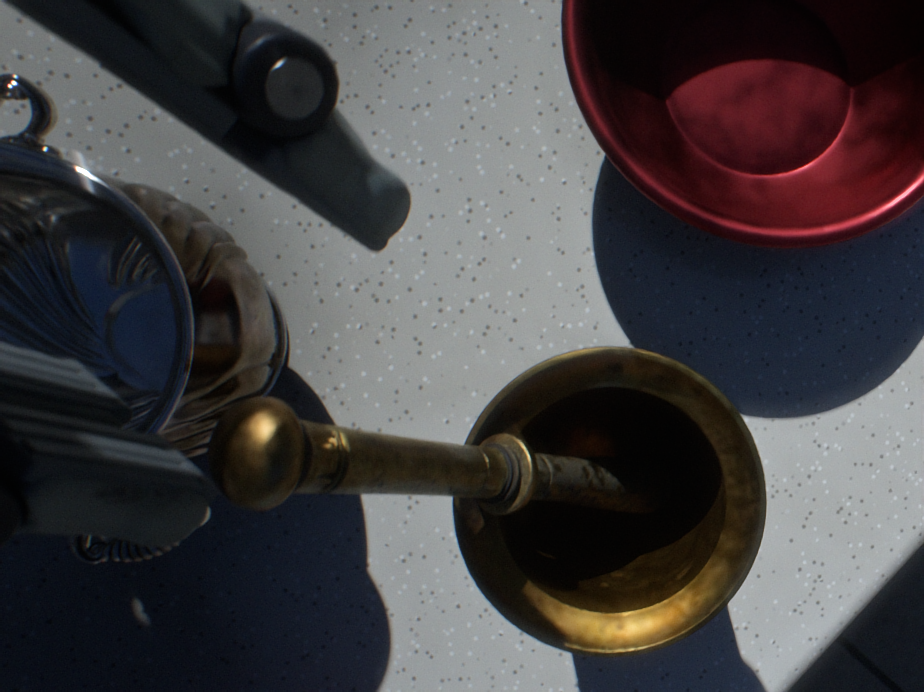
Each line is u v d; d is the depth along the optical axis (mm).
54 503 92
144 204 193
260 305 221
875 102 330
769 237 276
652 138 296
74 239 219
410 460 164
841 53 330
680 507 292
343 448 145
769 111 322
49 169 170
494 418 210
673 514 293
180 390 184
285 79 92
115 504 99
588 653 224
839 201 314
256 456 126
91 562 197
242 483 126
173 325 238
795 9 320
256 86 90
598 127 252
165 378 238
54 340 223
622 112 282
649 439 295
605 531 290
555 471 221
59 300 220
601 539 287
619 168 257
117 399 119
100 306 229
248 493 127
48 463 90
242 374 216
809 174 329
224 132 90
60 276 220
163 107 104
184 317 182
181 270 182
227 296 206
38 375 108
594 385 224
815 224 285
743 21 313
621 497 257
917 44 314
